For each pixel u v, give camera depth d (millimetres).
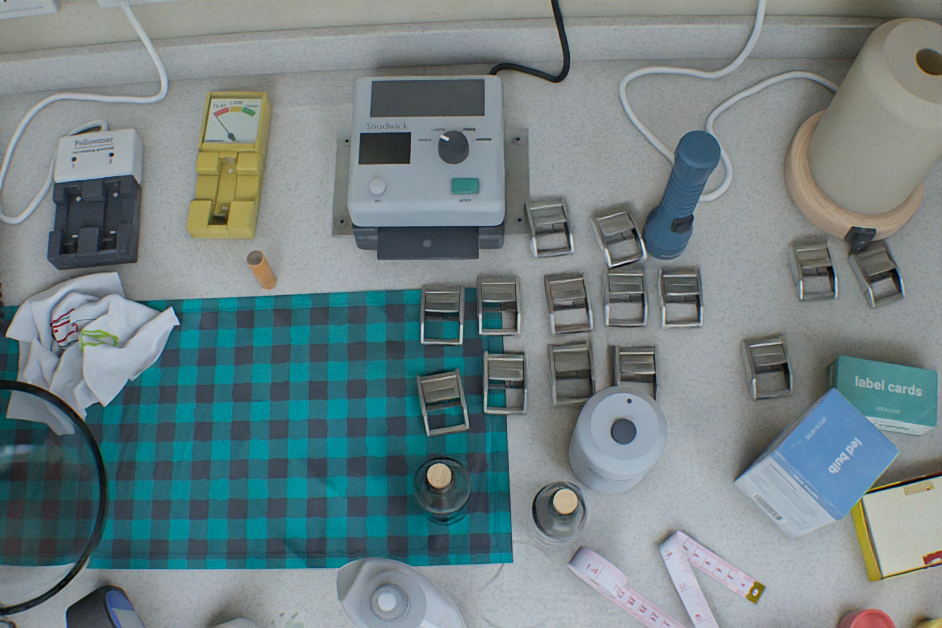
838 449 600
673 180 677
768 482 647
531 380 740
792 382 725
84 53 799
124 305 714
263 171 809
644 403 642
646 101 827
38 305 728
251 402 737
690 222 719
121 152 784
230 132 798
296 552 696
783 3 784
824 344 746
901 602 673
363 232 750
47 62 803
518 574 689
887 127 644
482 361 745
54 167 810
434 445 722
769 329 751
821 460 598
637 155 808
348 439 725
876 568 662
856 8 789
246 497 710
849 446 600
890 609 671
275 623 679
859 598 675
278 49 809
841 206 754
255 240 787
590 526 700
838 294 760
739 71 837
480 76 758
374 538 699
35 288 776
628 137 814
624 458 629
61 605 684
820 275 762
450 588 686
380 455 720
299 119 827
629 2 783
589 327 749
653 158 807
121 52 799
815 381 735
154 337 731
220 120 802
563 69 804
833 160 722
